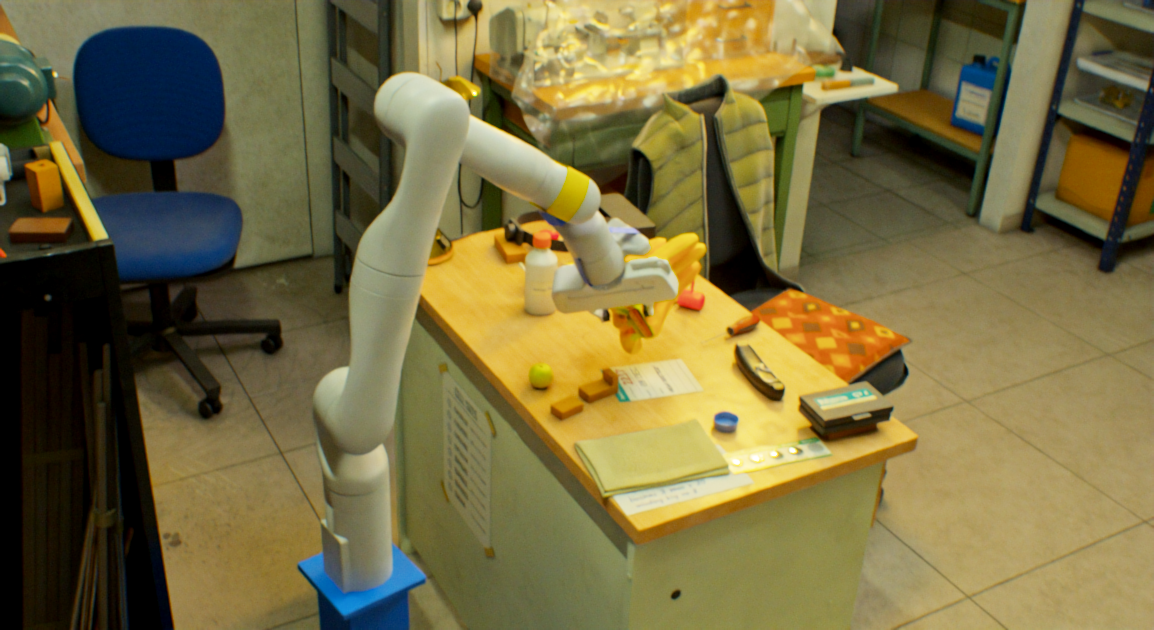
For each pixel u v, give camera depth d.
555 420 1.894
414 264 1.523
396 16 3.175
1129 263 4.260
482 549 2.290
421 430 2.467
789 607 1.948
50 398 2.008
